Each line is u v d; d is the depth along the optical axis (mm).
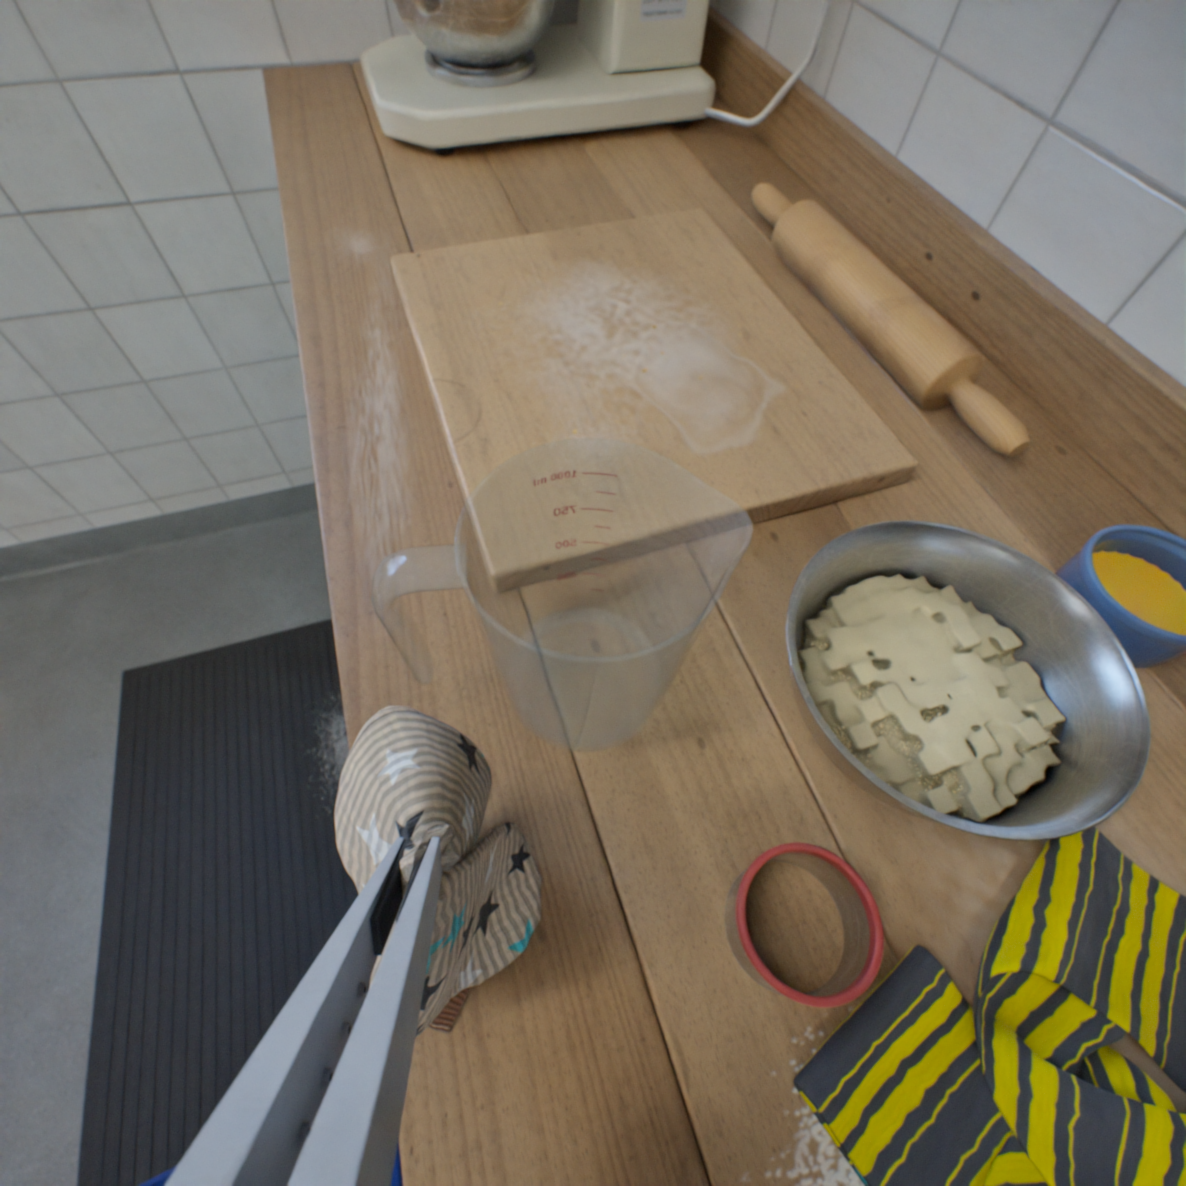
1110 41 439
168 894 1108
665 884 323
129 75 838
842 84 674
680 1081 280
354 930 143
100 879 1121
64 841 1154
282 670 1348
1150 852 338
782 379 507
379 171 725
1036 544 453
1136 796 354
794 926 314
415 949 140
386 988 126
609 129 803
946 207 575
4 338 1048
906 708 330
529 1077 278
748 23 797
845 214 690
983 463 495
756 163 764
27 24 774
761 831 338
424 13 639
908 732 323
